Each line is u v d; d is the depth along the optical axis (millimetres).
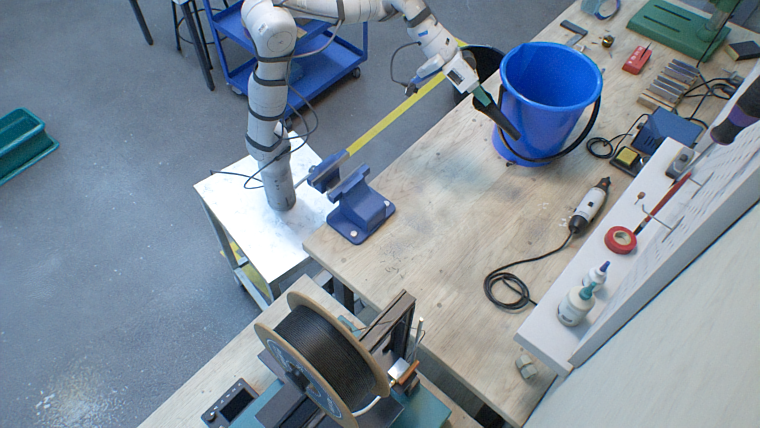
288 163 1502
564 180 1536
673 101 1686
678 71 1735
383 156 2753
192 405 1278
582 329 1033
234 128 2854
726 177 653
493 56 2872
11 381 2072
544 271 1364
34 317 2224
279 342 654
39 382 2071
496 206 1480
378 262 1373
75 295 2283
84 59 3157
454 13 3463
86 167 2687
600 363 732
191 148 2769
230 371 1326
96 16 3394
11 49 3198
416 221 1448
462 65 1196
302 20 2587
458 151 1595
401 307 892
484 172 1550
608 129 1654
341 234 1414
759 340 274
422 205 1479
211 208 1647
